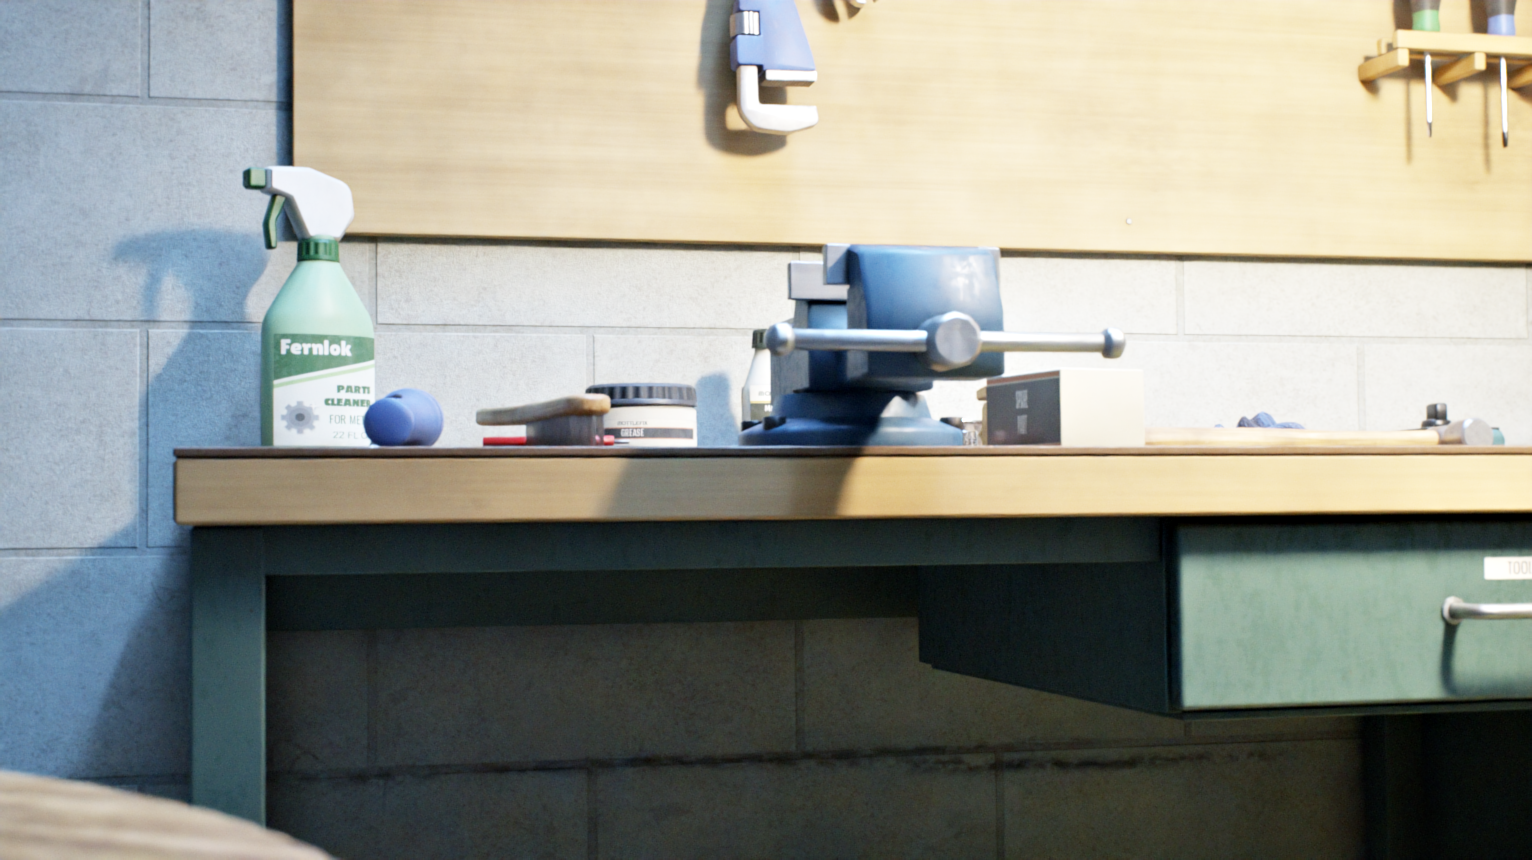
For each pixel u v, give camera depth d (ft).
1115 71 6.782
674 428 5.687
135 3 6.107
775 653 6.479
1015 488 4.258
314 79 6.157
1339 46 6.985
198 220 6.120
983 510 4.239
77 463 6.005
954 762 6.603
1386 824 6.744
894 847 6.541
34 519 5.969
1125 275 6.827
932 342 3.789
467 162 6.255
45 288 6.007
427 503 3.968
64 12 6.057
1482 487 4.519
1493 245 7.090
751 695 6.454
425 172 6.223
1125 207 6.767
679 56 6.430
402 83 6.219
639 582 6.286
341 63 6.178
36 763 5.938
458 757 6.227
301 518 3.909
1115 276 6.818
